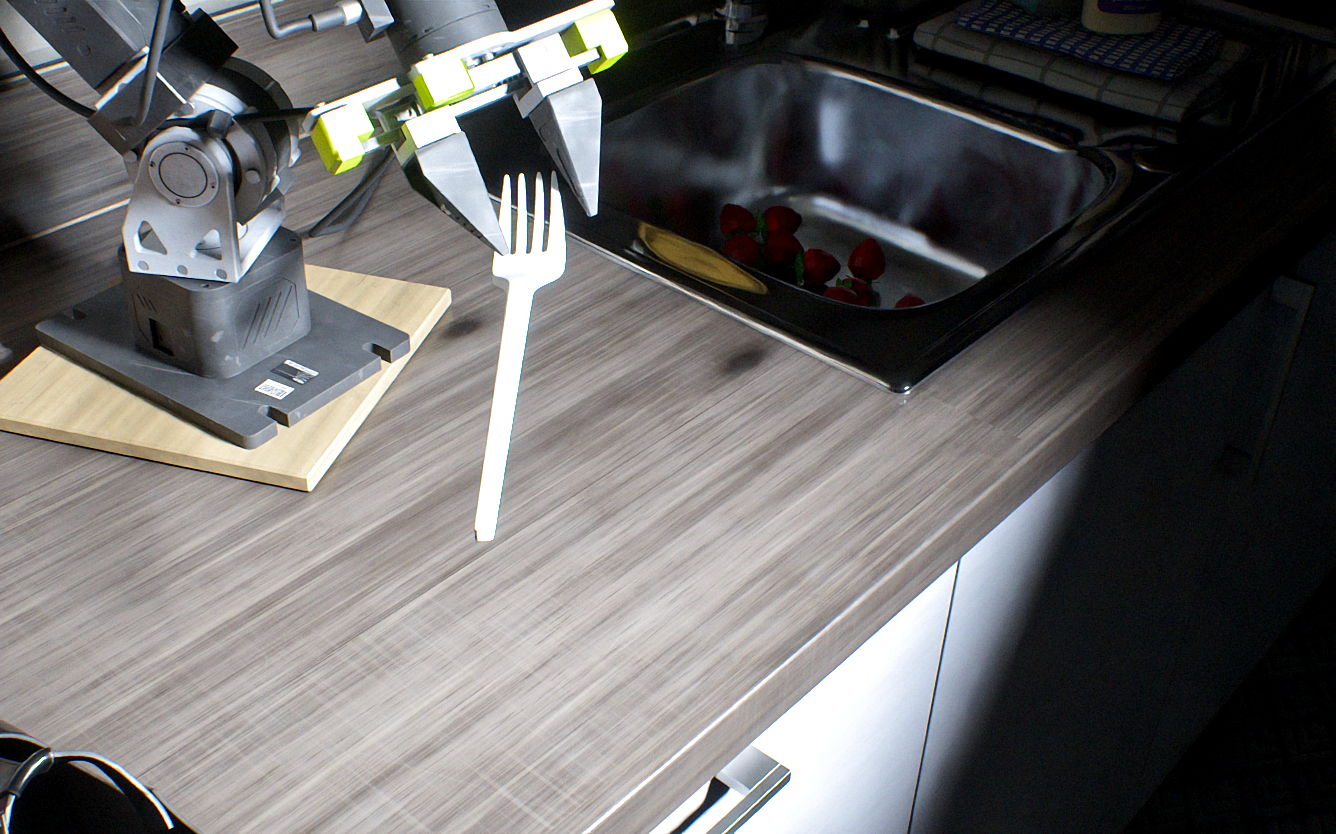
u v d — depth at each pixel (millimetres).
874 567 784
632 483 833
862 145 1362
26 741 639
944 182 1320
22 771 535
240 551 776
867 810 968
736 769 764
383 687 703
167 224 820
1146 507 1182
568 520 805
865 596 768
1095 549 1122
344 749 672
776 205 1412
